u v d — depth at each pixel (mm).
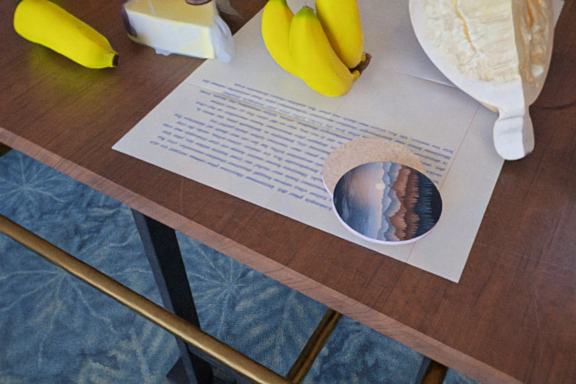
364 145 455
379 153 448
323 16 472
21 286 1452
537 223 401
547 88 510
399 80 521
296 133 473
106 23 605
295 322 1364
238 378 1021
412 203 406
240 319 1372
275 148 460
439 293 363
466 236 393
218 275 1463
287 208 415
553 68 531
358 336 1334
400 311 354
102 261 1502
